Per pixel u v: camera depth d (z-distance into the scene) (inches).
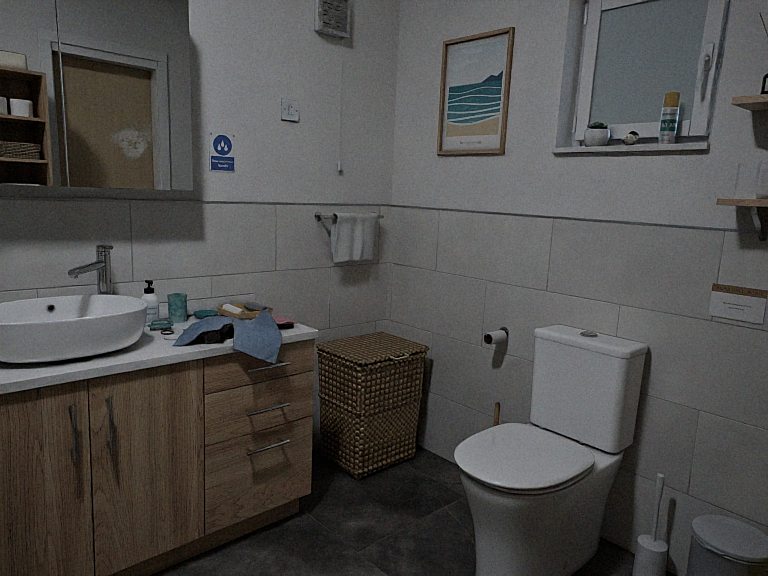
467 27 98.04
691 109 76.73
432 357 110.11
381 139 111.25
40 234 74.50
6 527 60.68
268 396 80.12
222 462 76.81
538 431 79.79
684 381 76.41
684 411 76.78
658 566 76.03
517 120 92.27
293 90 96.55
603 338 80.23
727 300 71.70
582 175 84.89
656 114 80.00
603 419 77.73
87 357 66.76
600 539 86.84
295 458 85.12
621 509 84.51
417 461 108.48
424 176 108.25
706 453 75.24
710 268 72.93
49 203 74.64
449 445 108.82
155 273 85.14
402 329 115.65
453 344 105.85
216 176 89.69
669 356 77.52
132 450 68.28
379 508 92.18
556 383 82.49
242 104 90.79
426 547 82.81
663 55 78.75
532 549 70.61
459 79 99.98
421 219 109.17
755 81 68.27
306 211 101.48
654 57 79.62
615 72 83.69
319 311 106.93
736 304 71.02
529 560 71.11
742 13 68.72
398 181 113.53
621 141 84.63
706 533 68.49
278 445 80.50
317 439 111.54
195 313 88.25
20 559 62.09
